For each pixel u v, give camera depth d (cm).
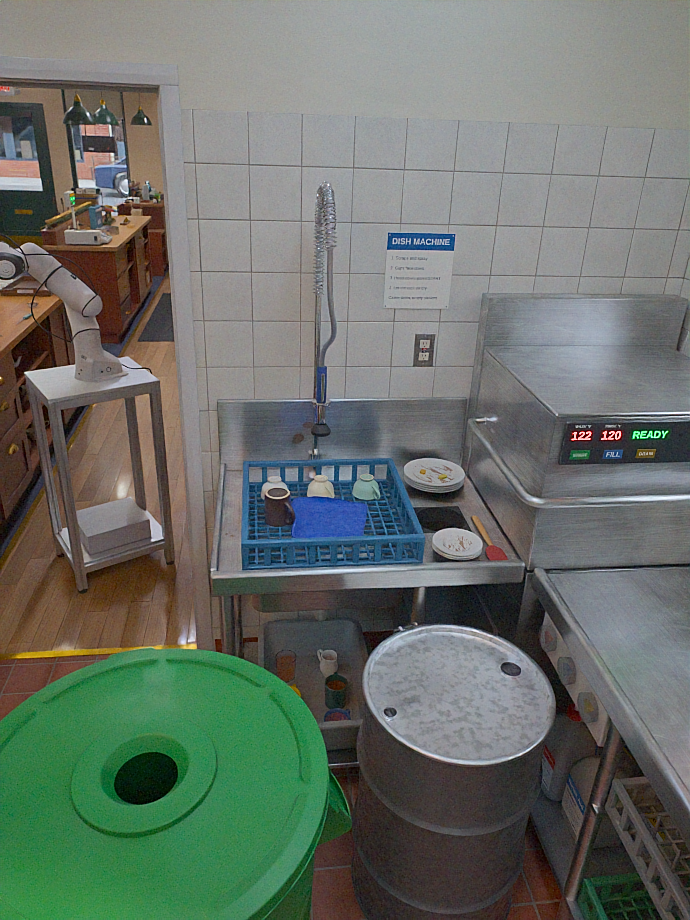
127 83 187.9
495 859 167.0
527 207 215.9
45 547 347.7
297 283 217.8
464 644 185.9
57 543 332.7
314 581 183.6
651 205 220.3
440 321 228.9
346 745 225.1
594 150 210.8
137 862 113.5
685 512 188.5
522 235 219.6
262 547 182.4
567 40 196.8
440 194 211.1
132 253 744.6
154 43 185.3
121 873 111.8
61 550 339.3
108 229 711.5
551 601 176.9
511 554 198.8
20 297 439.6
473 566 188.0
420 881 169.1
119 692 147.2
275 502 201.5
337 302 222.0
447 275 222.1
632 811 152.9
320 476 223.1
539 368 203.3
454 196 211.9
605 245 224.2
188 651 159.4
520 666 178.9
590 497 176.4
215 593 181.5
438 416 241.6
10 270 255.7
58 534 333.7
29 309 413.0
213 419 234.5
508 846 168.0
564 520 184.9
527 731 159.4
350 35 189.9
